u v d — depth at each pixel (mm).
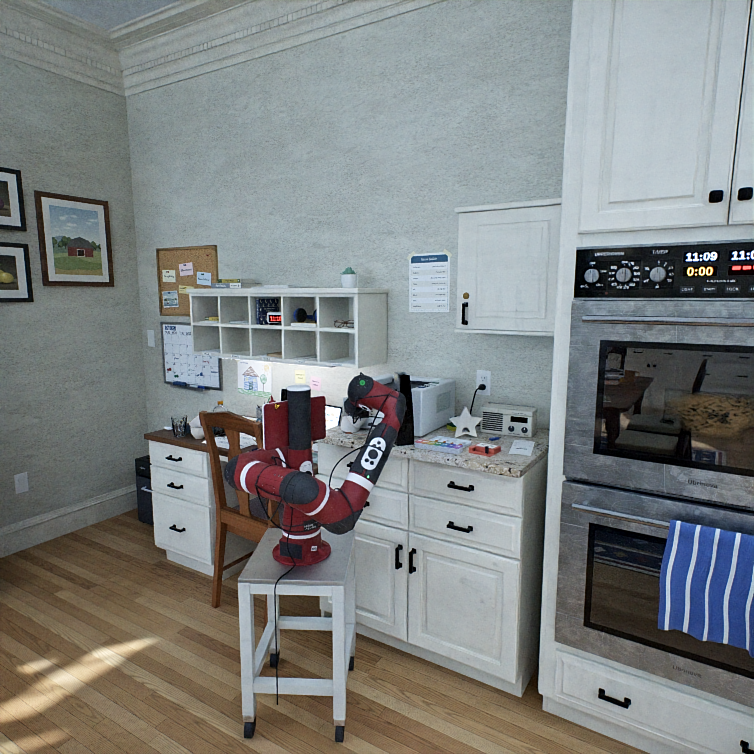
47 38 3160
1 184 3062
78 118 3398
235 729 1949
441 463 2021
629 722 1789
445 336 2641
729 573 1490
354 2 2630
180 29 3155
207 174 3341
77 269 3447
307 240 3006
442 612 2145
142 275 3790
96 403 3636
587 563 1757
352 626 2189
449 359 2646
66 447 3493
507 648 2015
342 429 2366
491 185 2432
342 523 1614
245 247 3254
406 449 2111
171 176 3511
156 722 1984
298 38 2853
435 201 2581
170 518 2987
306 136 2922
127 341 3787
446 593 2124
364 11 2633
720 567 1502
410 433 2162
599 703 1826
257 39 2982
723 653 1694
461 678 2201
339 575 1837
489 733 1932
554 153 2278
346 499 1639
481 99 2409
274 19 2866
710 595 1525
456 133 2487
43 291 3302
